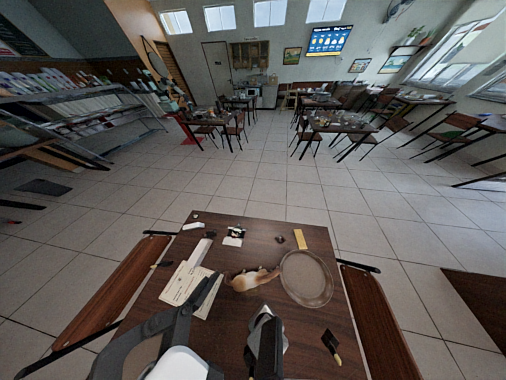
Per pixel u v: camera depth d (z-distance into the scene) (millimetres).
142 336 82
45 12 2480
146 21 2903
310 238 547
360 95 3665
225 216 640
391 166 1892
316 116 1800
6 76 2230
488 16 1989
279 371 91
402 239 1118
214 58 3663
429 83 2708
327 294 401
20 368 683
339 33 2821
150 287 439
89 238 1206
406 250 1053
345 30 2768
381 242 1105
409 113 2970
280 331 115
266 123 3446
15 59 2347
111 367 68
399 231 1171
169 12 3024
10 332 780
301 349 335
